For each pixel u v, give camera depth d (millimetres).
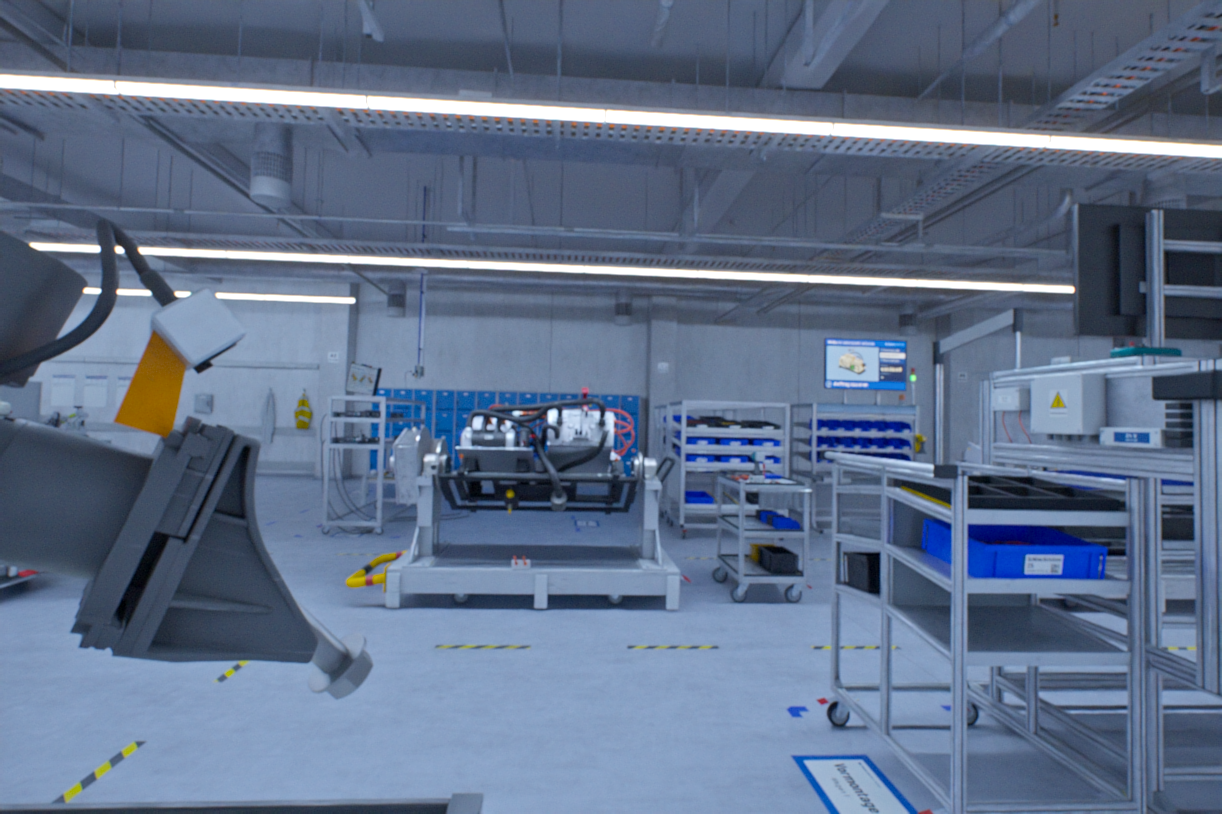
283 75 4727
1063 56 4953
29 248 231
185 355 240
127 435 11266
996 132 3782
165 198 8856
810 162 5540
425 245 6856
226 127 5150
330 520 6191
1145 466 1850
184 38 5017
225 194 8628
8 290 226
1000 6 3948
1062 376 2077
